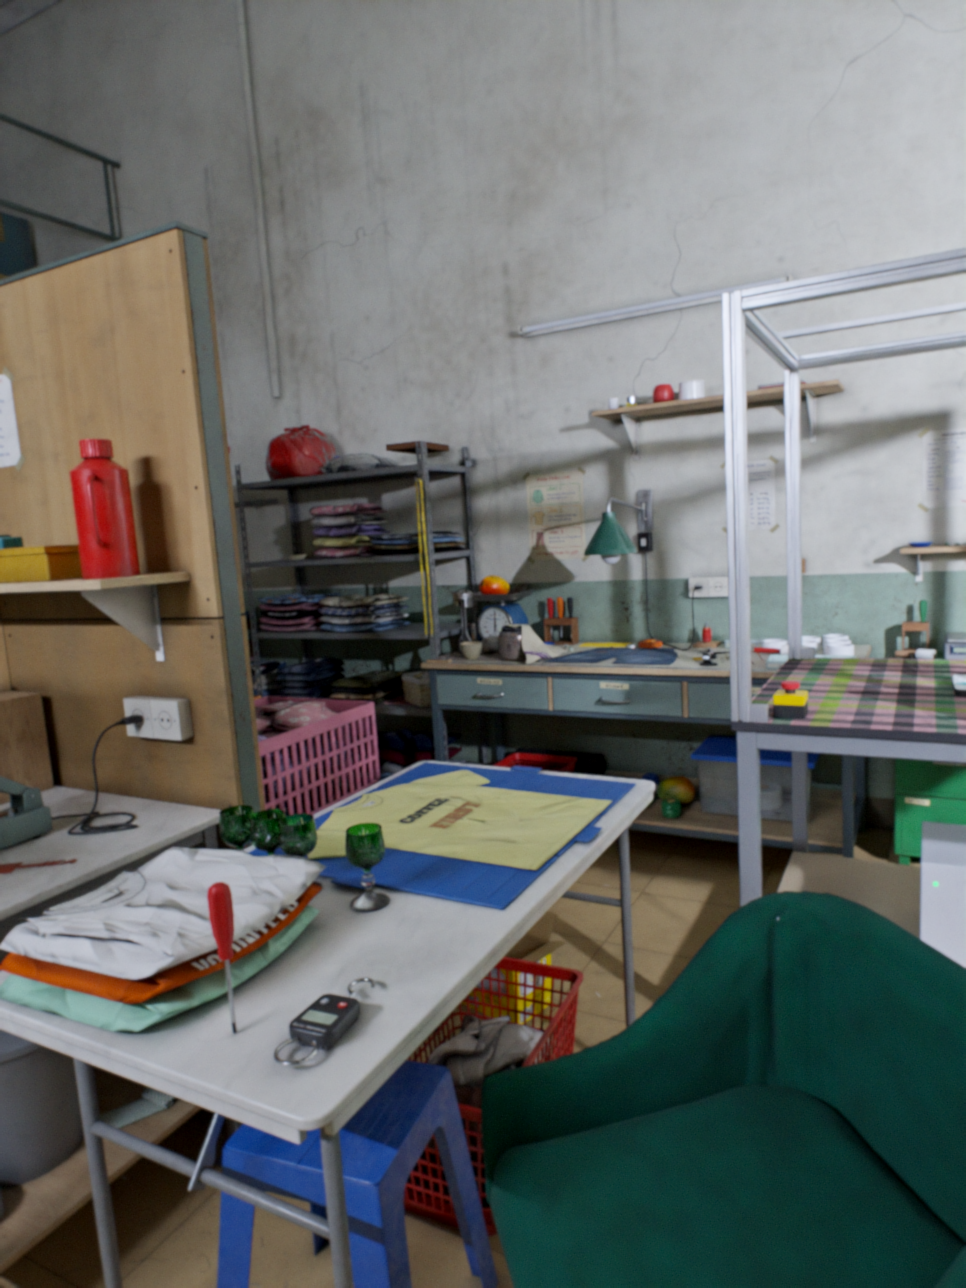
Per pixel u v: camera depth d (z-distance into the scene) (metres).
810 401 3.335
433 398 4.253
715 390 3.591
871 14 3.122
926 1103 1.027
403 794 1.982
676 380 3.662
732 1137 1.148
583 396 3.874
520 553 4.150
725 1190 1.061
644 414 3.688
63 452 1.893
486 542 4.231
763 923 1.254
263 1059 1.014
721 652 3.454
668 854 3.409
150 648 1.852
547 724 4.221
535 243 3.874
